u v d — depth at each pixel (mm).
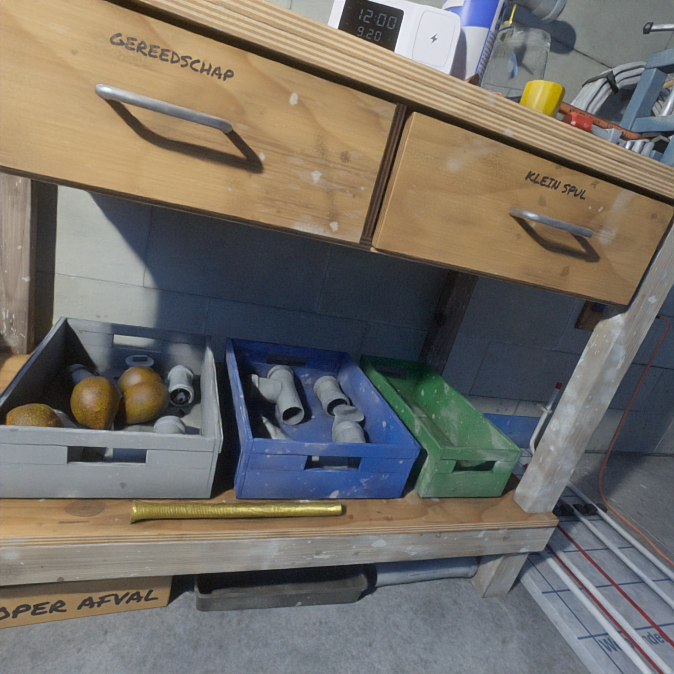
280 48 406
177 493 644
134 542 588
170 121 415
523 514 839
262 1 388
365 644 765
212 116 390
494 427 895
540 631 882
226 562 648
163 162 427
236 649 702
